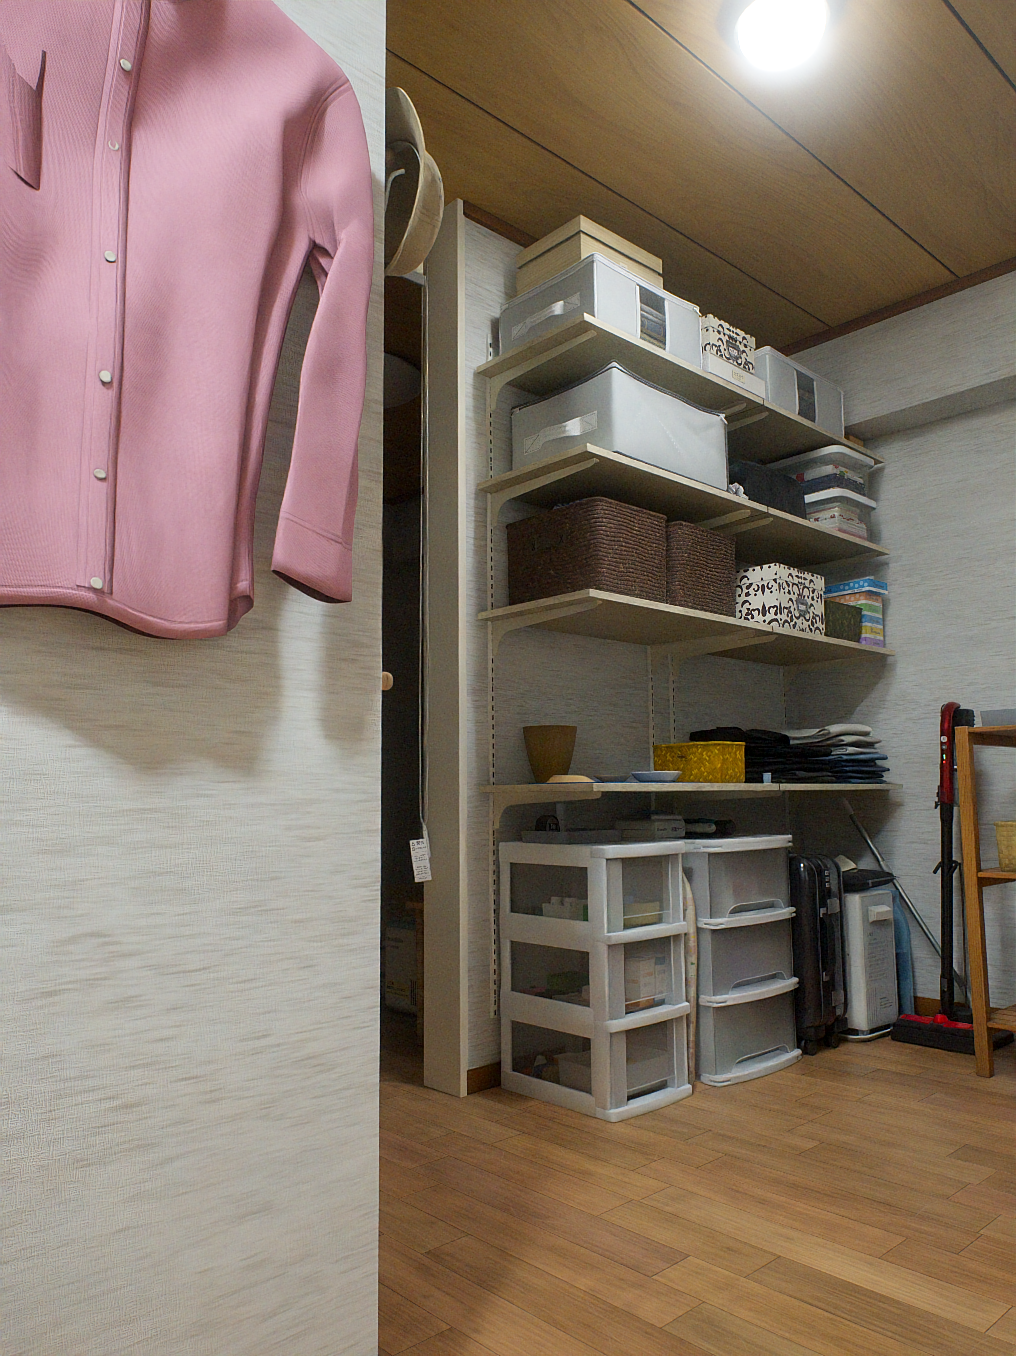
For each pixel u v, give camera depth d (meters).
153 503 0.931
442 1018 2.522
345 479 1.078
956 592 3.329
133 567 0.903
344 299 1.096
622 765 3.009
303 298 1.128
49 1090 0.866
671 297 2.699
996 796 3.186
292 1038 1.032
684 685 3.262
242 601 0.997
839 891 2.940
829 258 3.062
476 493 2.695
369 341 1.188
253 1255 0.981
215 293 0.985
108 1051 0.904
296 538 1.008
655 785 2.443
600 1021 2.297
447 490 2.667
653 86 2.311
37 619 0.896
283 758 1.055
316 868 1.071
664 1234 1.677
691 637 2.973
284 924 1.038
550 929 2.437
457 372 2.672
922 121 2.441
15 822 0.868
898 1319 1.399
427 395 2.733
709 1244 1.638
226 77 1.041
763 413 3.019
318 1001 1.057
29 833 0.875
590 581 2.463
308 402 1.037
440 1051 2.519
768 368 3.021
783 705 3.653
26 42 0.892
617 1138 2.149
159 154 0.985
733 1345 1.338
